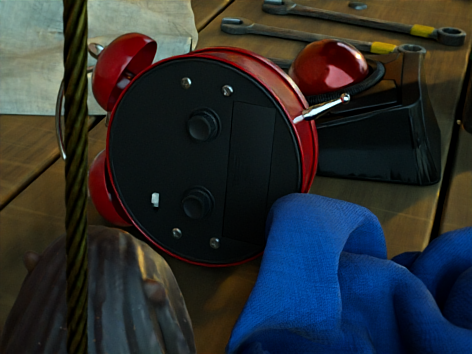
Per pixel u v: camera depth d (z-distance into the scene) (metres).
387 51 0.678
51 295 0.171
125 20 0.691
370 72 0.525
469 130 0.565
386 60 0.537
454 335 0.309
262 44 0.688
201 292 0.394
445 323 0.313
